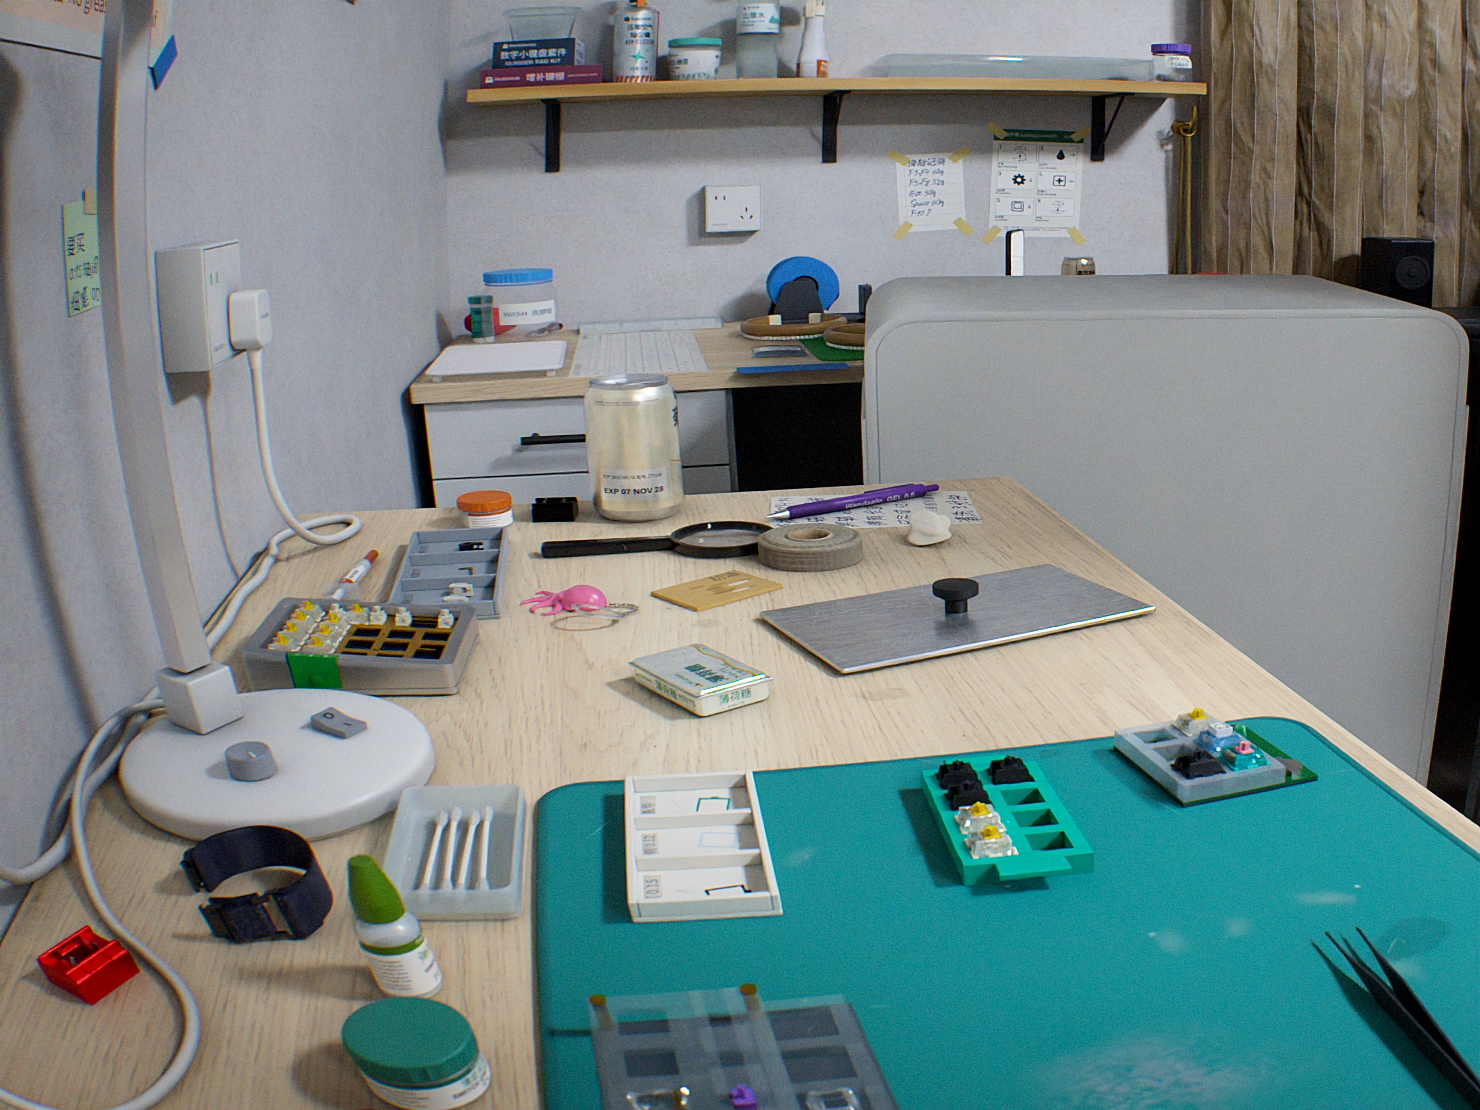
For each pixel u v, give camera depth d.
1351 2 2.241
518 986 0.355
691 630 0.705
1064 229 2.283
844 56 2.095
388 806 0.457
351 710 0.519
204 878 0.373
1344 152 2.298
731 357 1.713
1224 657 0.685
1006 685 0.644
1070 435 1.205
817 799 0.507
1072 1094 0.322
